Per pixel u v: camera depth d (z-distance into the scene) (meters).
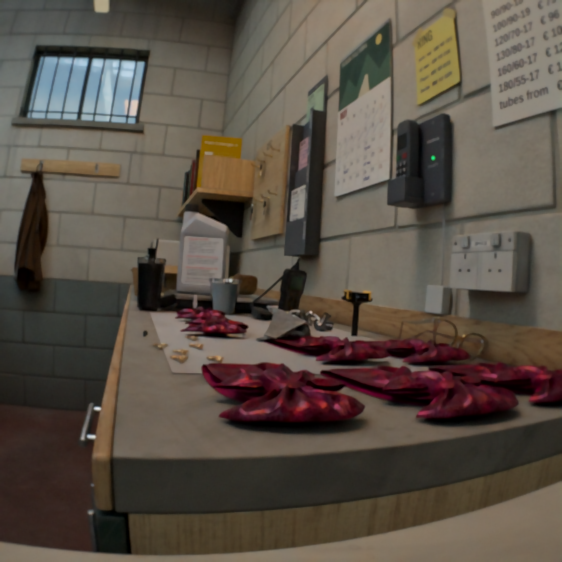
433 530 0.175
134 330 0.780
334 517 0.280
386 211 1.039
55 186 2.918
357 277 1.158
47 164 2.875
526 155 0.627
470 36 0.739
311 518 0.275
